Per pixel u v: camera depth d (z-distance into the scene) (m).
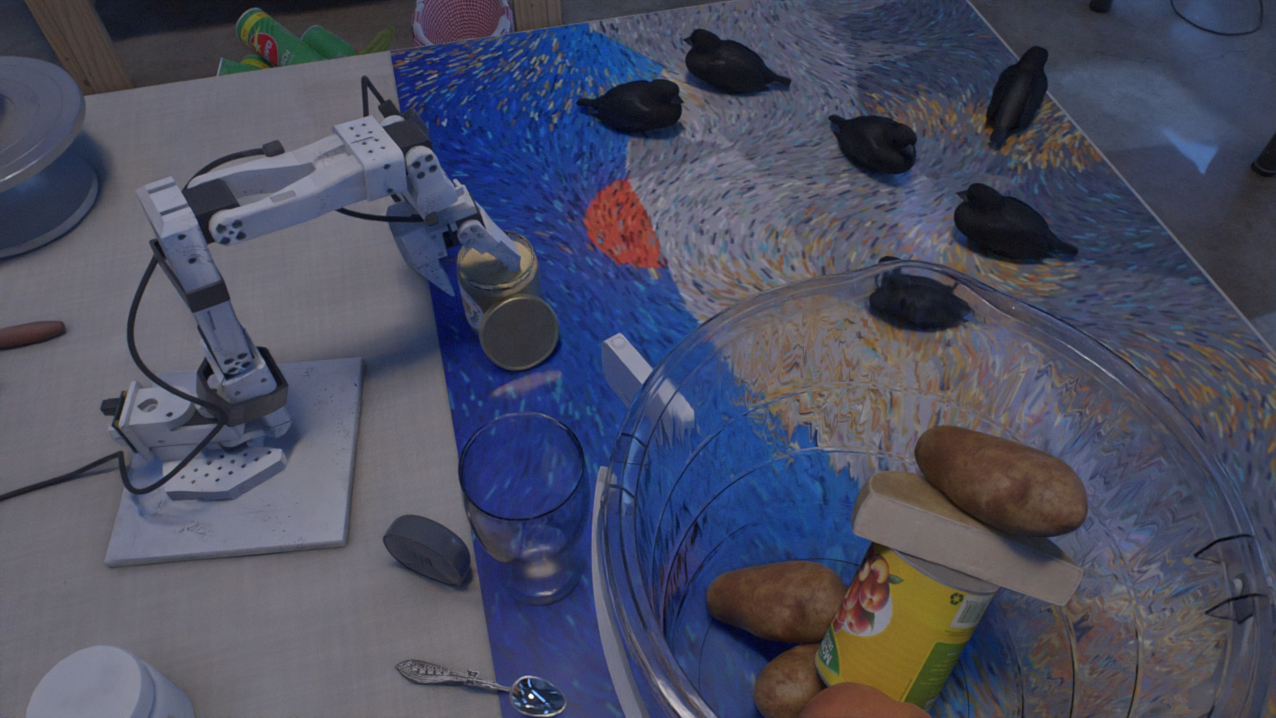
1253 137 2.258
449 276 0.881
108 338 0.837
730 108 1.040
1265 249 2.022
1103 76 2.408
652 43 1.117
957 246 0.907
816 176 0.970
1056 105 1.045
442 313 0.852
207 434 0.700
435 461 0.759
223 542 0.702
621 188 0.957
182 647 0.662
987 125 1.023
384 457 0.761
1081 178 0.970
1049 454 0.527
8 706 0.636
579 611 0.676
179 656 0.658
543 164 0.980
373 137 0.620
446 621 0.675
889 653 0.531
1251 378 0.809
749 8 1.164
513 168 0.976
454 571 0.660
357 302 0.865
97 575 0.696
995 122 0.997
